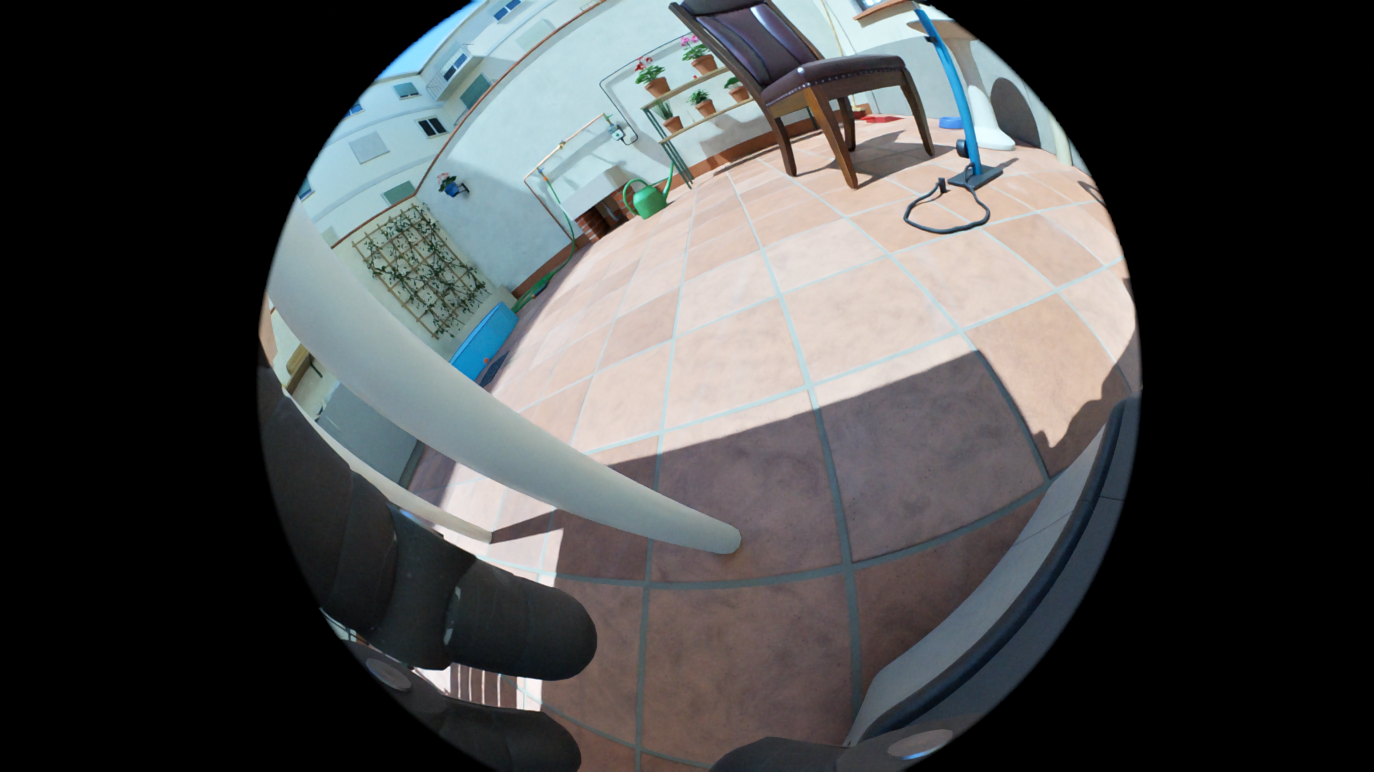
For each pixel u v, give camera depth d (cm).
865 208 63.9
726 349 55.1
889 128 113.9
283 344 63.0
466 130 169.2
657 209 188.9
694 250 97.9
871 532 24.8
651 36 131.3
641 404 57.4
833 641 19.5
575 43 127.1
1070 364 17.9
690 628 26.7
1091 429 12.6
